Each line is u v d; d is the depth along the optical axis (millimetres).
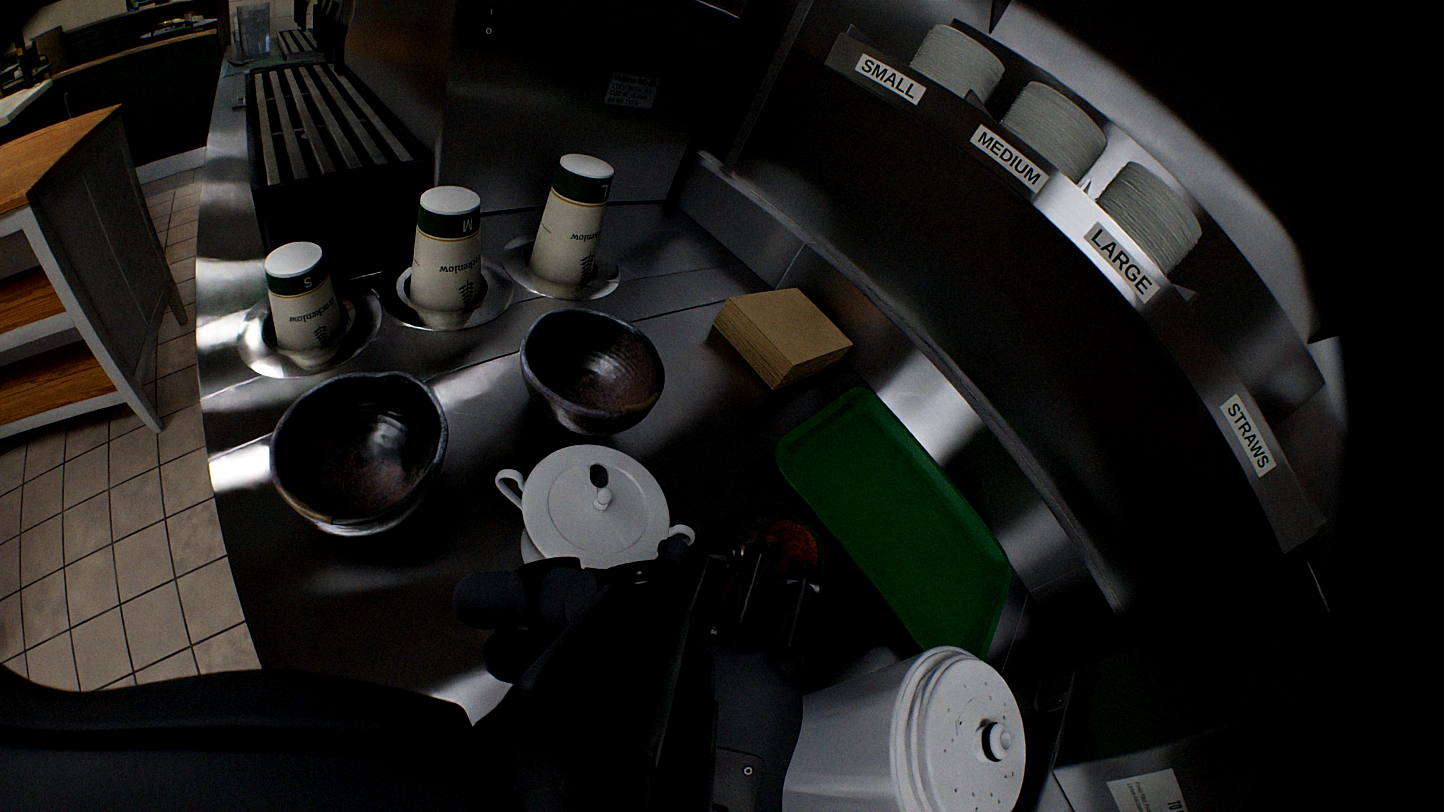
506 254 544
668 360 514
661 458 432
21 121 609
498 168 539
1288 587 141
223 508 282
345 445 321
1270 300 158
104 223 707
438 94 420
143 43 2789
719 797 109
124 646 756
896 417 568
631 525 296
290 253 337
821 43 469
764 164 643
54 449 894
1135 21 159
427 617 295
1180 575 321
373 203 480
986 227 430
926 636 401
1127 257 193
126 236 837
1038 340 429
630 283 582
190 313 1359
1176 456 310
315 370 373
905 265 541
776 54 527
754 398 522
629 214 704
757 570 161
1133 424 352
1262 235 150
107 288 767
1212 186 181
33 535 745
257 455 314
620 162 644
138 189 856
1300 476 165
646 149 647
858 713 173
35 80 1669
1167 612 340
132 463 1004
